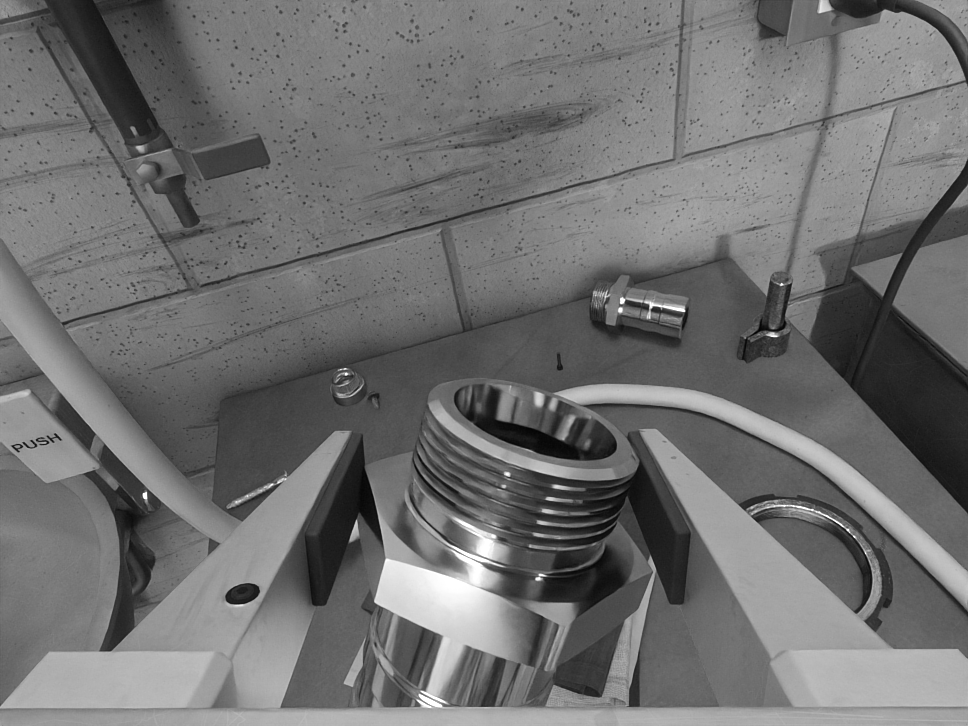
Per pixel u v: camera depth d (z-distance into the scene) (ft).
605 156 1.718
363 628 1.375
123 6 1.254
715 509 0.291
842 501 1.411
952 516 1.350
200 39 1.321
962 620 1.208
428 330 1.970
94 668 0.191
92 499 1.386
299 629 0.278
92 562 1.527
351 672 1.304
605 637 1.188
